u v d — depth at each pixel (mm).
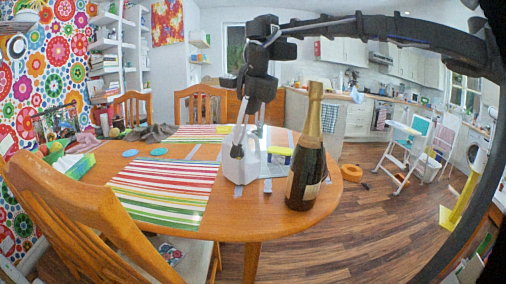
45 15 599
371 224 1046
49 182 120
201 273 493
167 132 1010
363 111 2505
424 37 118
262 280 811
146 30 2003
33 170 114
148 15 1984
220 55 2937
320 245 996
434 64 1751
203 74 3081
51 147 589
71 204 120
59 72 982
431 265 109
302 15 2519
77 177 510
